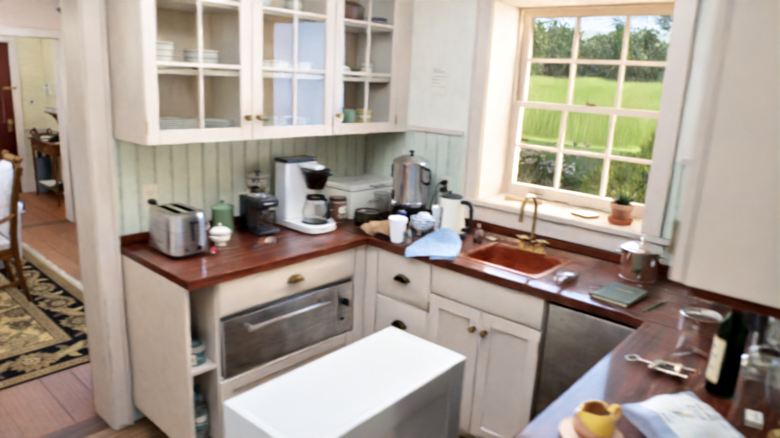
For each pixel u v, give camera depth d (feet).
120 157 7.995
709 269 2.820
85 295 8.603
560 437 4.202
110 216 8.001
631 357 5.534
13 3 17.506
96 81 7.483
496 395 8.187
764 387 5.037
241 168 9.586
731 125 2.656
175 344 7.491
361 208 10.238
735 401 4.786
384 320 9.463
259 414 5.153
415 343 6.733
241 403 5.311
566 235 9.076
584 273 8.032
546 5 9.521
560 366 7.358
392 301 9.270
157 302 7.663
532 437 4.189
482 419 8.414
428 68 10.453
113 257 8.153
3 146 23.666
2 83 23.147
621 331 6.734
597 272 8.104
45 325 12.042
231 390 7.885
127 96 7.323
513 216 9.677
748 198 2.654
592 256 8.828
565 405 4.638
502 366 8.039
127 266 8.165
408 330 9.128
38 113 24.433
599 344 6.948
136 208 8.328
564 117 9.829
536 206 8.723
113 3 7.216
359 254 9.363
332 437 4.879
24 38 23.415
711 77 2.687
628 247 7.689
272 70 8.391
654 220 8.113
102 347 8.454
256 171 9.052
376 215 9.912
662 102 7.792
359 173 11.801
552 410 4.557
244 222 9.202
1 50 22.868
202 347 7.619
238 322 7.747
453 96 10.181
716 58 2.659
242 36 7.874
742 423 4.457
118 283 8.271
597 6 9.080
